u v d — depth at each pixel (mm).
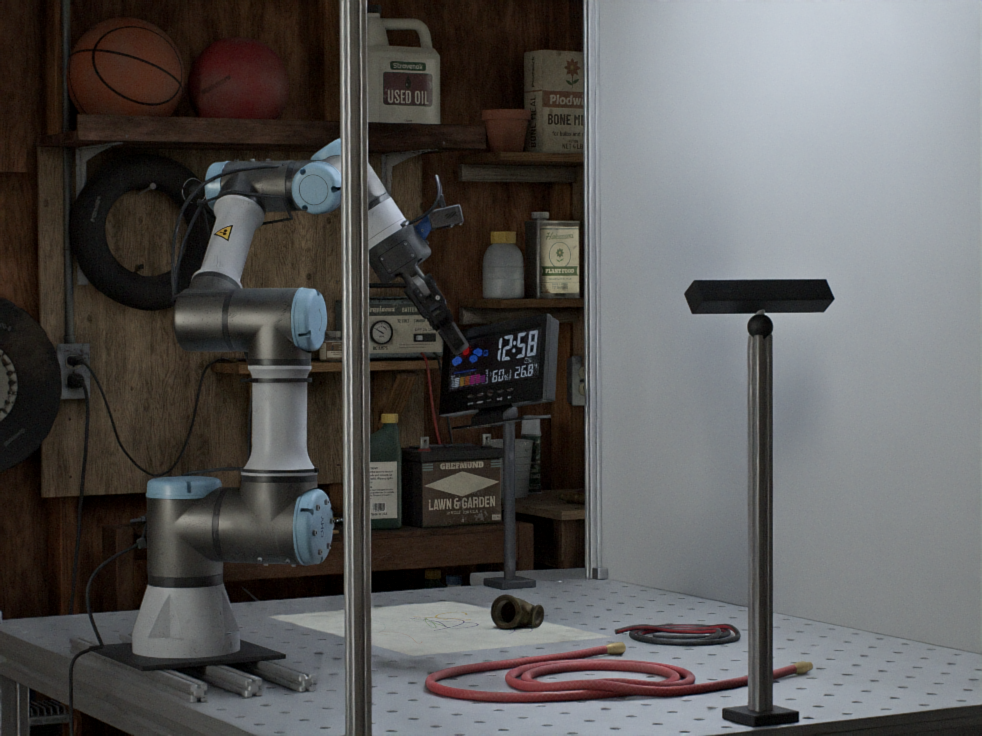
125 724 2918
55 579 5144
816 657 3036
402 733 2548
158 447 5189
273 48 5394
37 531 5175
